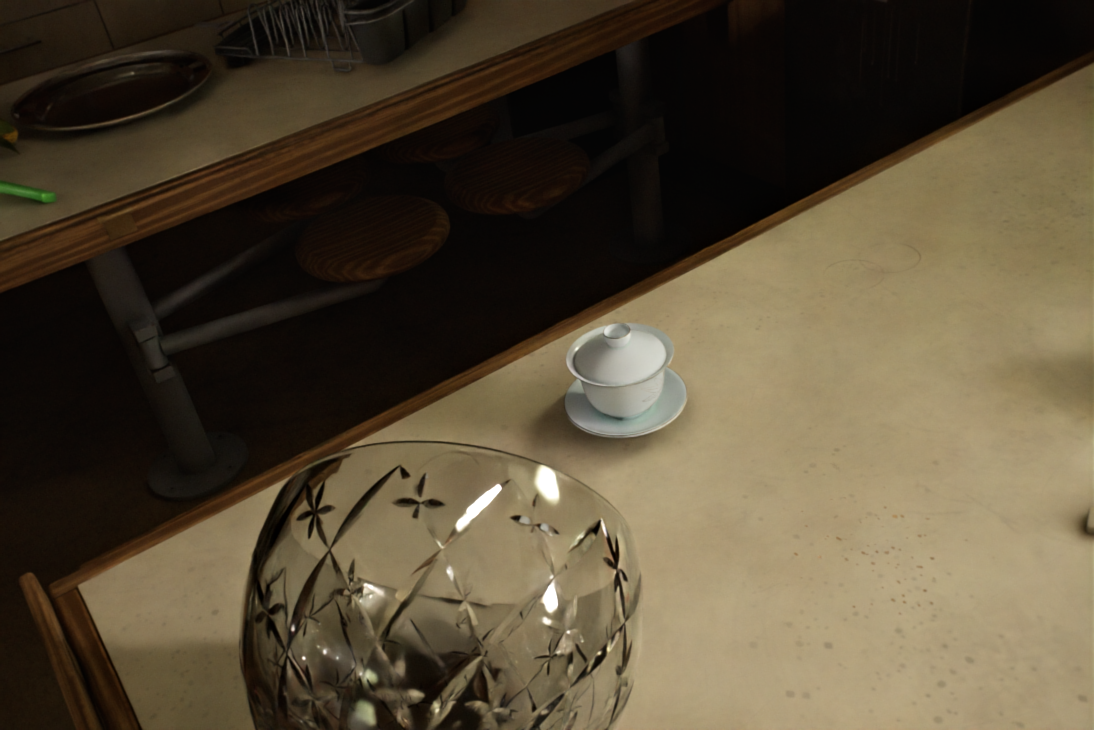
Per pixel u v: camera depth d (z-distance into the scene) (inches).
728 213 112.82
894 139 73.20
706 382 41.99
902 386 40.06
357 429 42.97
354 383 98.25
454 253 114.90
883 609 32.10
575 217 117.25
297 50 81.65
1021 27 67.69
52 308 118.10
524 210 84.07
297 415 95.59
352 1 86.46
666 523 36.19
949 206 49.66
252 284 116.00
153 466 91.97
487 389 43.78
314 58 76.56
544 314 102.72
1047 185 49.78
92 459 94.92
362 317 107.26
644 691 31.00
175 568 38.10
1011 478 35.59
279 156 67.60
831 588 32.99
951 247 46.95
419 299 108.40
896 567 33.21
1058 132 53.53
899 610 32.00
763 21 99.40
